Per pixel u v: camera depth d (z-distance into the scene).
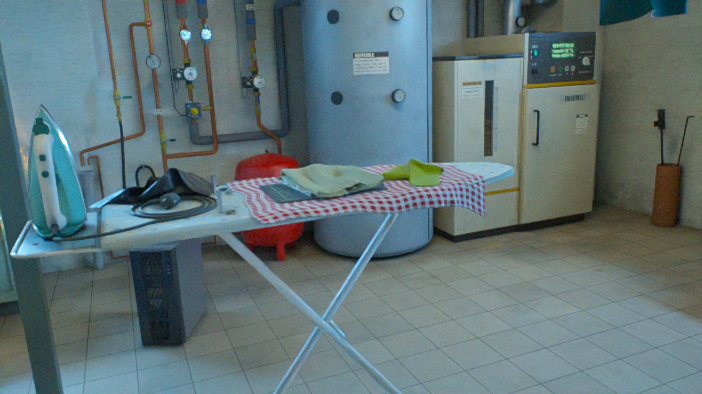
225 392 2.141
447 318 2.666
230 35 3.639
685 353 2.276
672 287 2.902
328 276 3.247
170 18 3.482
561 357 2.285
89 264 3.590
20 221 1.463
